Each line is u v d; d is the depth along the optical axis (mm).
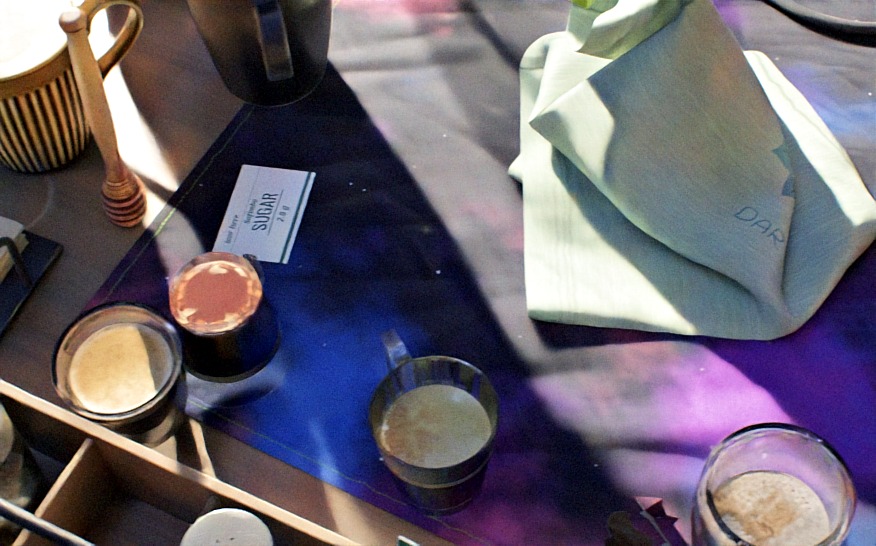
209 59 908
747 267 771
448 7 923
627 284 801
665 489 736
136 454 689
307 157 861
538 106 846
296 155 862
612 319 786
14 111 803
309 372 781
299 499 742
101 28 926
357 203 841
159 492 714
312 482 747
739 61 773
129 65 907
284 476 749
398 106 880
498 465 747
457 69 894
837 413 756
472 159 855
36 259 821
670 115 777
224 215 839
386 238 827
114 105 890
